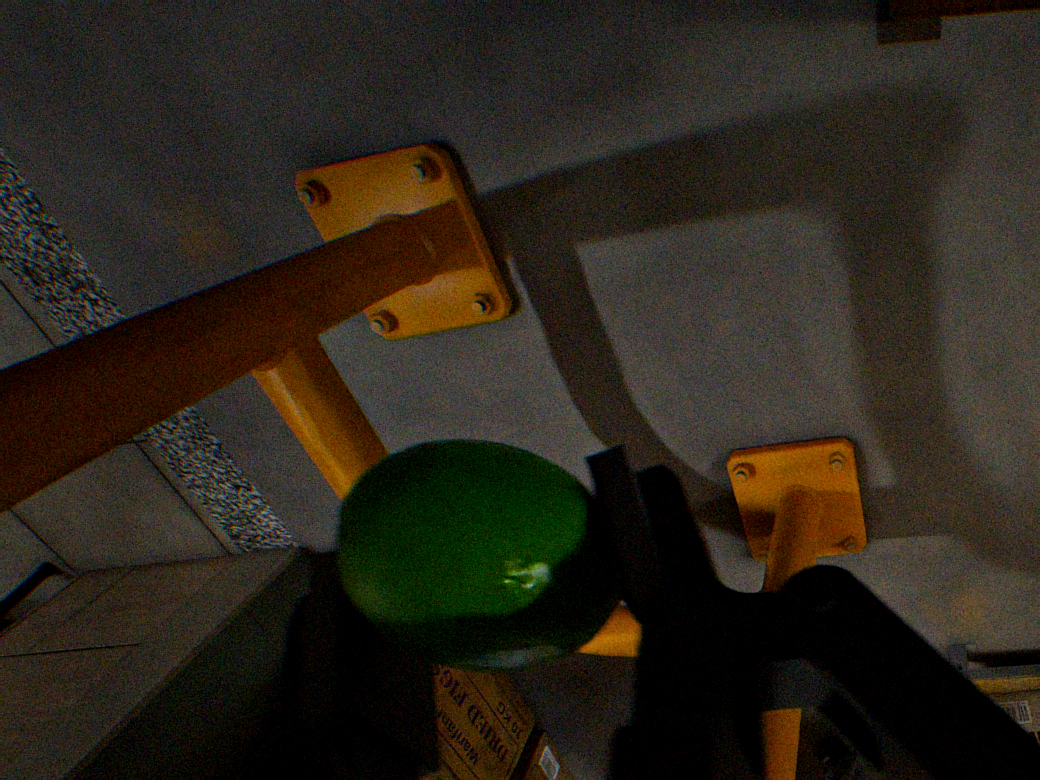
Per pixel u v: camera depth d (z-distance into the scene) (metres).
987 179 0.915
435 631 0.095
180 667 1.063
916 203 0.935
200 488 1.212
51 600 1.258
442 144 0.864
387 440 1.163
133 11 0.745
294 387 0.719
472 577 0.092
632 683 1.614
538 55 0.803
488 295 0.973
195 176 0.870
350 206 0.883
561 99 0.836
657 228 0.949
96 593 1.260
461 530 0.090
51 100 0.799
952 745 0.079
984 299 1.029
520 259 0.969
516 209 0.923
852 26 0.794
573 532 0.101
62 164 0.848
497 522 0.093
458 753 1.388
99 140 0.833
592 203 0.923
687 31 0.793
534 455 0.104
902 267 0.995
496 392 1.111
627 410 1.142
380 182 0.866
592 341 1.059
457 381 1.095
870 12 0.785
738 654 0.093
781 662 0.093
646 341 1.062
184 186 0.877
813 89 0.839
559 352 1.069
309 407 0.736
